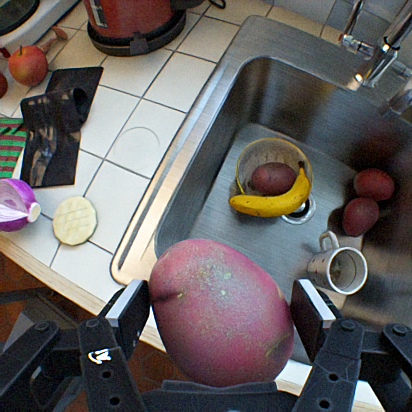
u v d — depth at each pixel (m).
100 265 0.292
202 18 0.383
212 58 0.361
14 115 0.341
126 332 0.090
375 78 0.332
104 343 0.070
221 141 0.439
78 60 0.363
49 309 0.914
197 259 0.114
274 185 0.438
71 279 0.288
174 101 0.342
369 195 0.457
